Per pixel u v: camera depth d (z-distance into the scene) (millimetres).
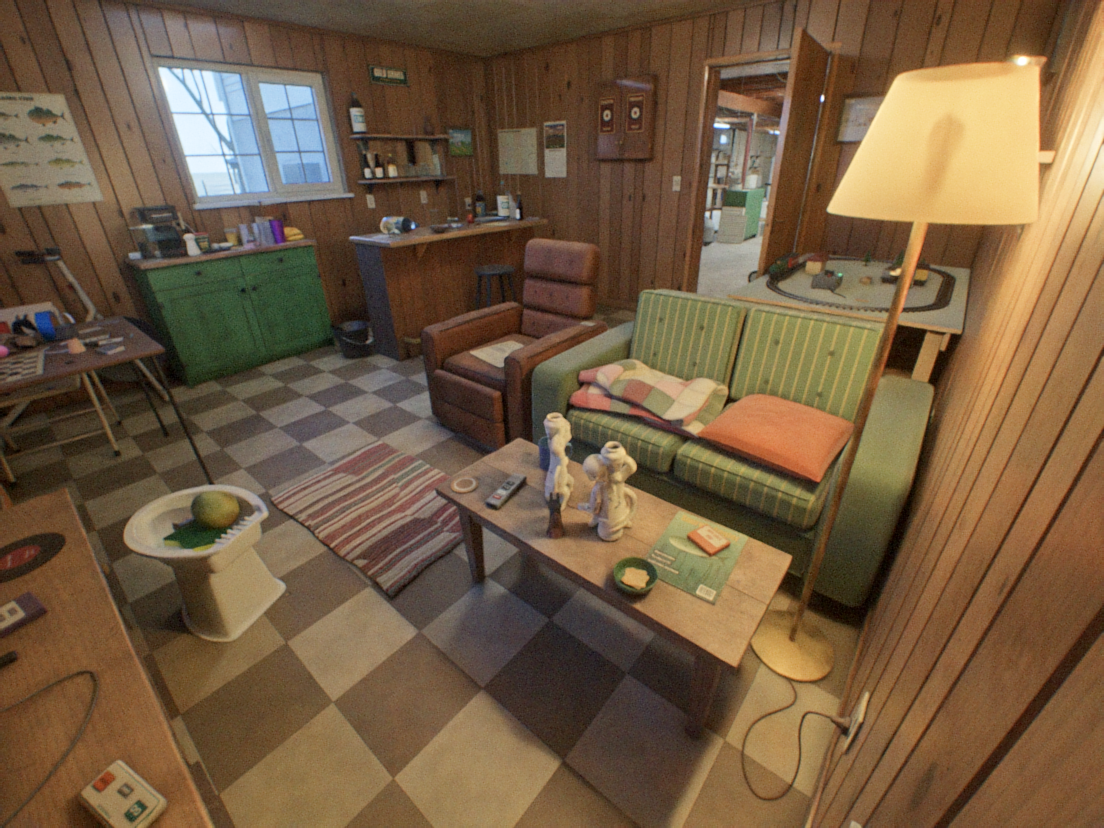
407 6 3245
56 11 2607
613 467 1199
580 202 4781
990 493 534
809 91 2934
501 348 2620
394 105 4296
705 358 2041
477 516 1430
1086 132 660
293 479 2329
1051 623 271
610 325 4438
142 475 2379
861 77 3056
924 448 1773
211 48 3196
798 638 1464
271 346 3655
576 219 4884
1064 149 805
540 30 3933
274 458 2503
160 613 1621
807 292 2396
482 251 4033
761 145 18955
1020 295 785
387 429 2760
